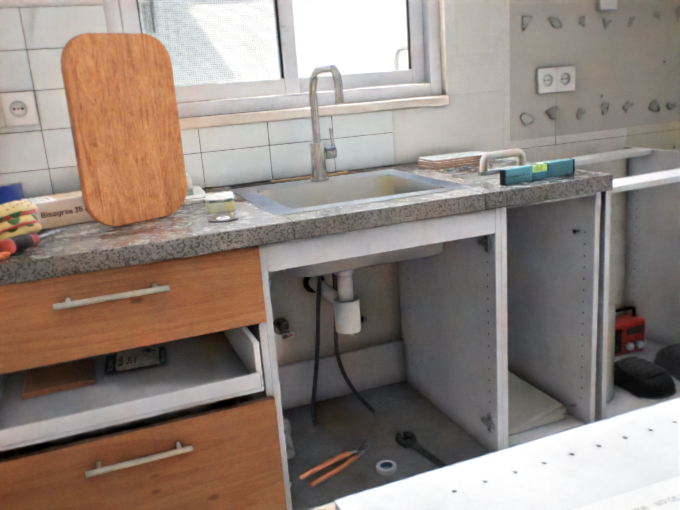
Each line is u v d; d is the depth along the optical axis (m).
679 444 0.640
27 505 1.330
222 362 1.570
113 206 1.437
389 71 2.124
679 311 2.297
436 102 2.117
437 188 1.627
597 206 1.713
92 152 1.389
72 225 1.511
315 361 2.083
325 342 2.178
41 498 1.337
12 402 1.443
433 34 2.115
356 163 2.072
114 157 1.427
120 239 1.328
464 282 1.794
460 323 1.851
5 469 1.299
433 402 2.094
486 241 1.645
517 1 2.163
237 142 1.925
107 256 1.261
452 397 1.967
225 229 1.348
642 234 2.394
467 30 2.121
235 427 1.457
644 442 0.648
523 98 2.249
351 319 1.826
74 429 1.302
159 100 1.492
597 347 1.840
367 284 2.188
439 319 1.966
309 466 1.803
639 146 2.474
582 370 1.863
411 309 2.137
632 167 2.384
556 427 1.876
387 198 1.544
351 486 1.701
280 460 1.515
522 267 2.051
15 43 1.672
